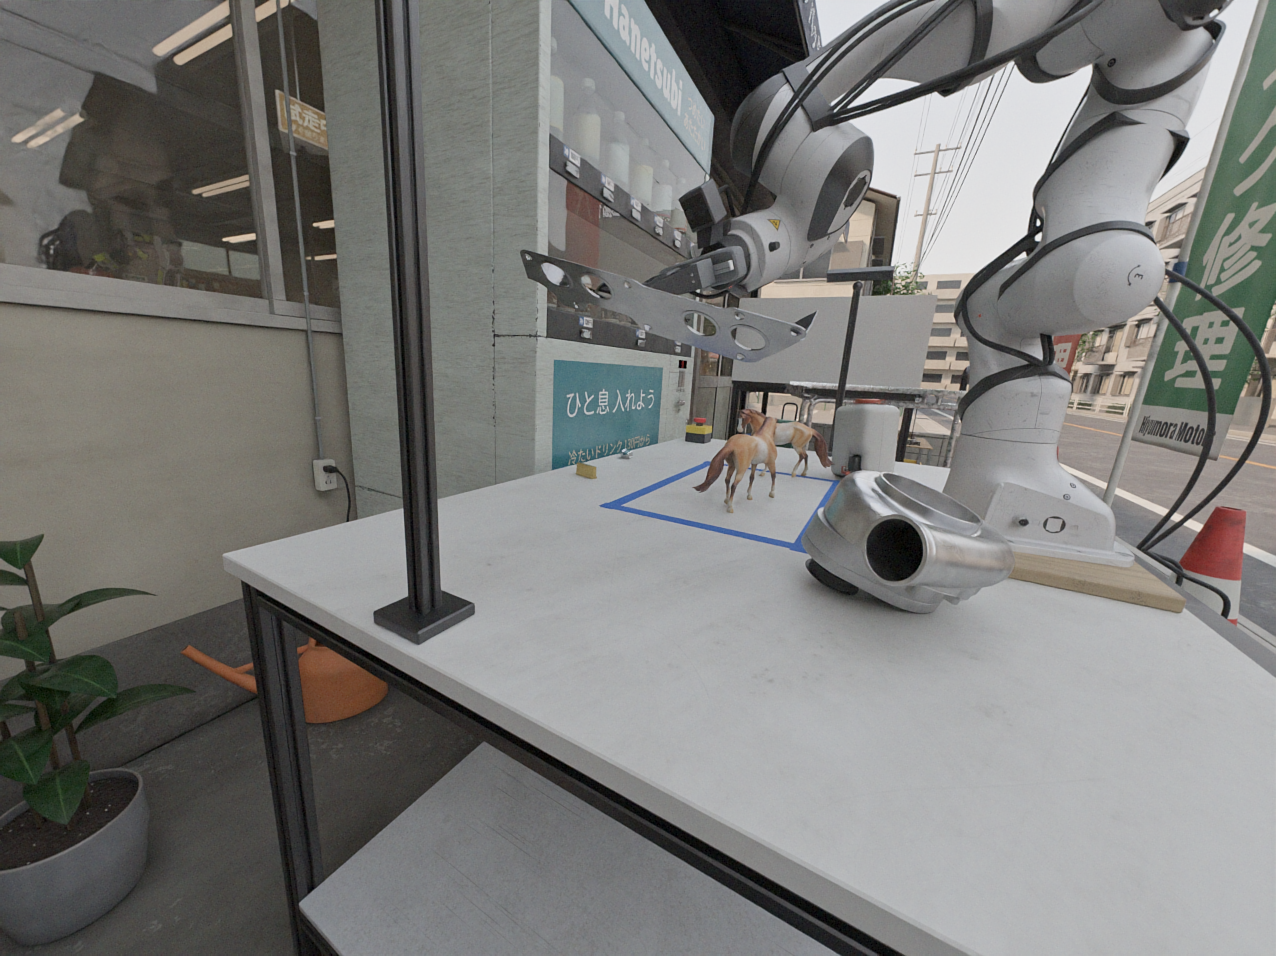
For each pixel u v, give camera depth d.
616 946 0.583
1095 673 0.380
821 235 0.563
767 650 0.388
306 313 1.230
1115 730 0.317
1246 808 0.261
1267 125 1.199
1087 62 0.568
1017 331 0.621
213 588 1.155
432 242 1.061
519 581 0.487
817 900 0.218
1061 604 0.501
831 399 2.098
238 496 1.172
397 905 0.614
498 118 0.921
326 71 1.127
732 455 0.759
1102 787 0.270
